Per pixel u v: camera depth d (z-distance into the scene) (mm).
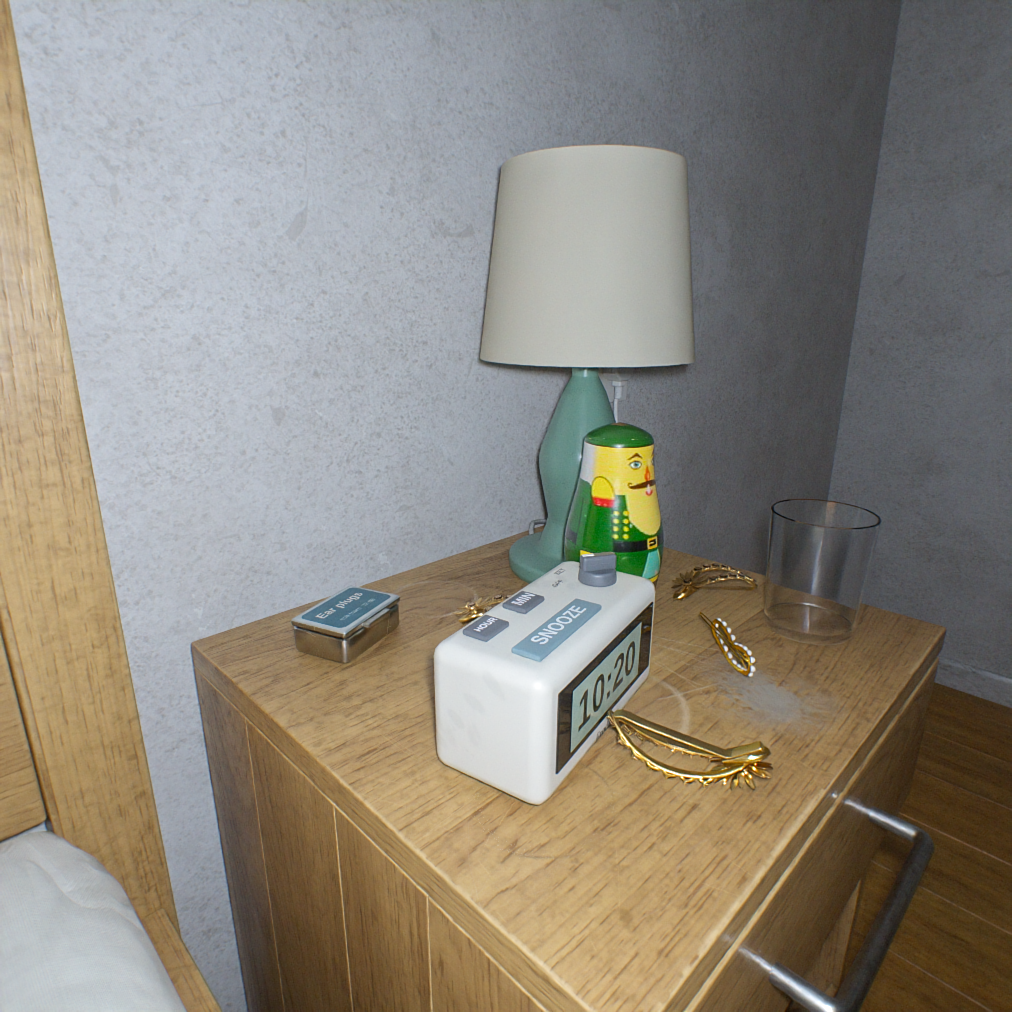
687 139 847
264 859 470
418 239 589
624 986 241
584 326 487
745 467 1180
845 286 1342
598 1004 234
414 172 572
